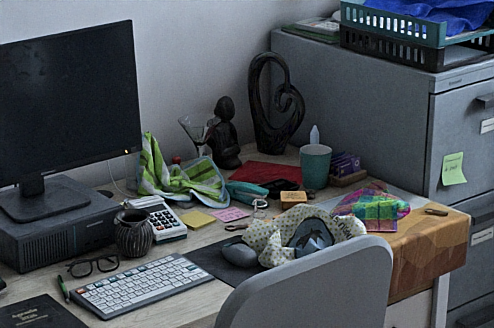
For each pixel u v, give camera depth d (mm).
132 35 2669
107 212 2640
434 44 2742
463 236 2742
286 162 3134
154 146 2929
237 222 2771
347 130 3056
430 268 2706
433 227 2681
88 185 3056
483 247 3060
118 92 2682
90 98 2644
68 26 2872
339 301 2036
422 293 2801
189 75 3137
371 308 2103
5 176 2569
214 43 3153
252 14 3198
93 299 2393
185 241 2682
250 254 2525
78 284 2499
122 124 2708
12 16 2774
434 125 2793
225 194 2907
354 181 2970
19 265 2540
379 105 2930
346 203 2812
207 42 3138
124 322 2328
